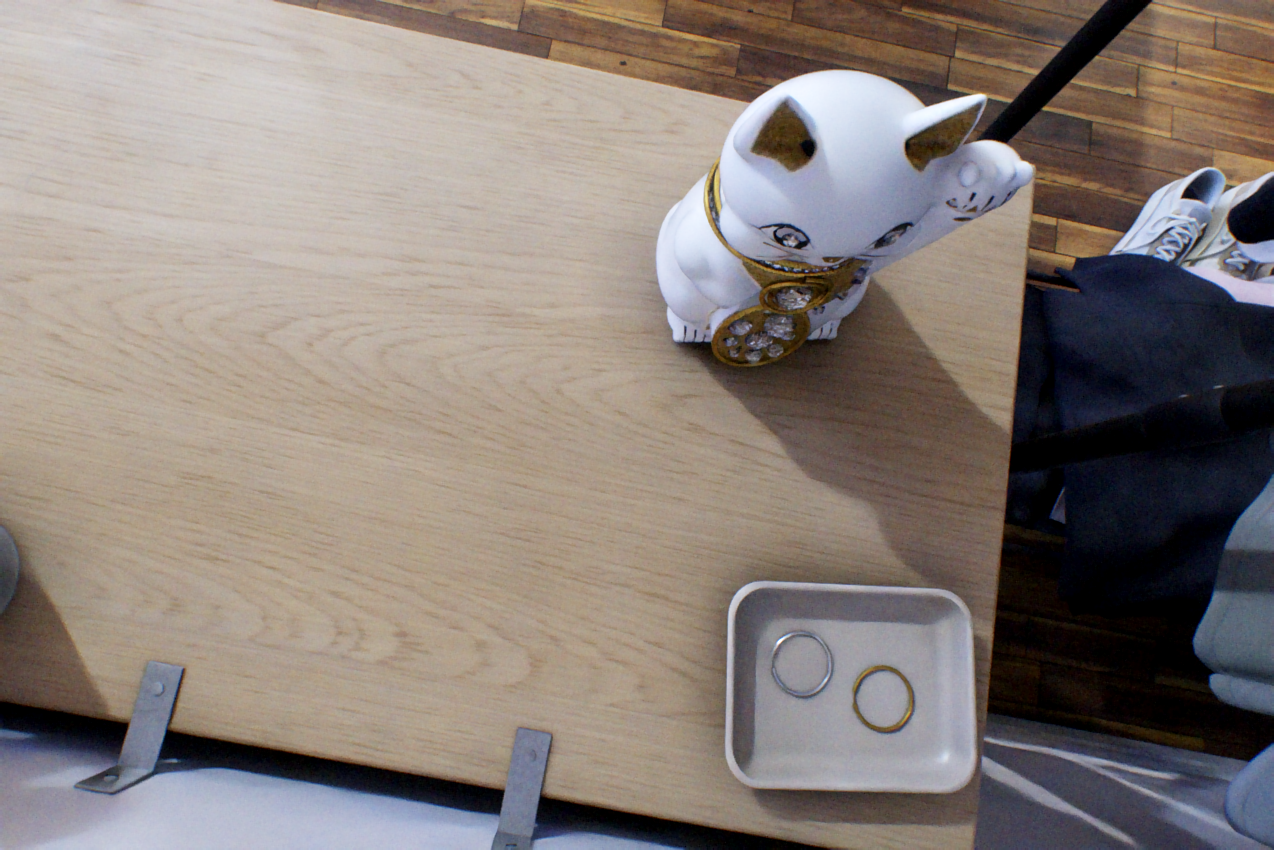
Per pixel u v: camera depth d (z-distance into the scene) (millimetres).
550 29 1332
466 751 369
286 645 372
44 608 367
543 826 385
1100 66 1400
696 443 404
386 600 379
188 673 366
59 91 413
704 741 378
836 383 415
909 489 408
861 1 1388
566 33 1333
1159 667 1210
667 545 393
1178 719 1197
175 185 409
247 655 370
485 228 417
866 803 378
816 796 377
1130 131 1380
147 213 405
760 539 397
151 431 385
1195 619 1228
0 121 408
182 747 400
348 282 406
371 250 410
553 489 394
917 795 380
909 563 401
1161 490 913
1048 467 526
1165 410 408
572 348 408
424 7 1323
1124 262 1019
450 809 384
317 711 367
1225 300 960
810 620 387
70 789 324
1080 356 936
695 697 381
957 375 421
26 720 396
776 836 373
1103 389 934
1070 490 915
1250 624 442
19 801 305
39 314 391
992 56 1387
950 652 384
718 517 398
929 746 380
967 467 412
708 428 406
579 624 383
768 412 410
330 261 407
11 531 372
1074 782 800
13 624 365
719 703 381
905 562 401
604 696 378
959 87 1370
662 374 409
